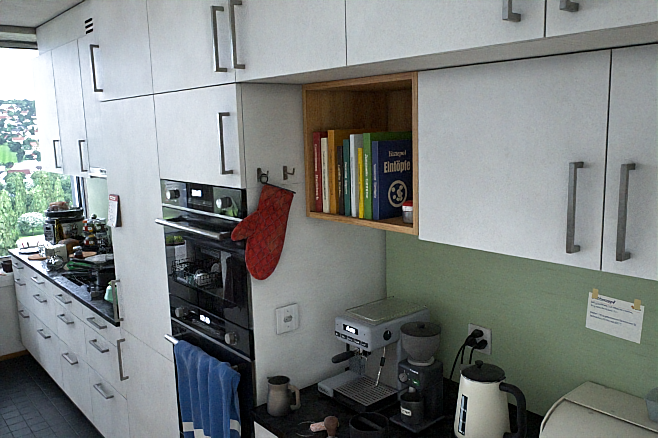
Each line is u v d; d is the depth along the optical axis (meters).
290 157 1.879
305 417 1.814
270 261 1.827
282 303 1.921
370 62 1.281
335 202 1.865
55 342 3.841
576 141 1.198
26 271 4.249
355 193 1.788
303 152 1.912
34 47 4.854
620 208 1.110
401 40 1.204
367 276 2.169
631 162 1.120
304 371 2.016
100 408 3.231
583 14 0.910
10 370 4.453
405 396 1.768
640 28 0.889
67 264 3.879
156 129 2.191
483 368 1.610
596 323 1.609
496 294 1.853
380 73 1.558
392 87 1.858
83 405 3.500
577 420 1.459
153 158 2.246
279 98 1.827
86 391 3.408
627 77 1.106
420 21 1.159
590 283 1.608
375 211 1.724
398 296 2.196
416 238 2.088
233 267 1.870
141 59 2.215
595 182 1.179
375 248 2.181
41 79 4.383
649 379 1.518
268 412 1.839
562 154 1.225
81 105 3.748
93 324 3.002
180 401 2.145
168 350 2.373
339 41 1.349
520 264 1.772
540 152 1.263
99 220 4.493
